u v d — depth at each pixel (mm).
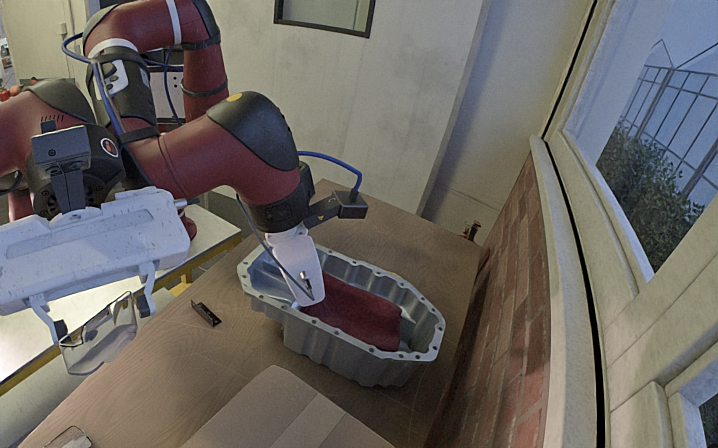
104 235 314
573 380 276
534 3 633
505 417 451
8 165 333
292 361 710
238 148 351
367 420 635
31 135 297
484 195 1244
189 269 1142
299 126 1475
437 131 1147
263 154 359
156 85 773
